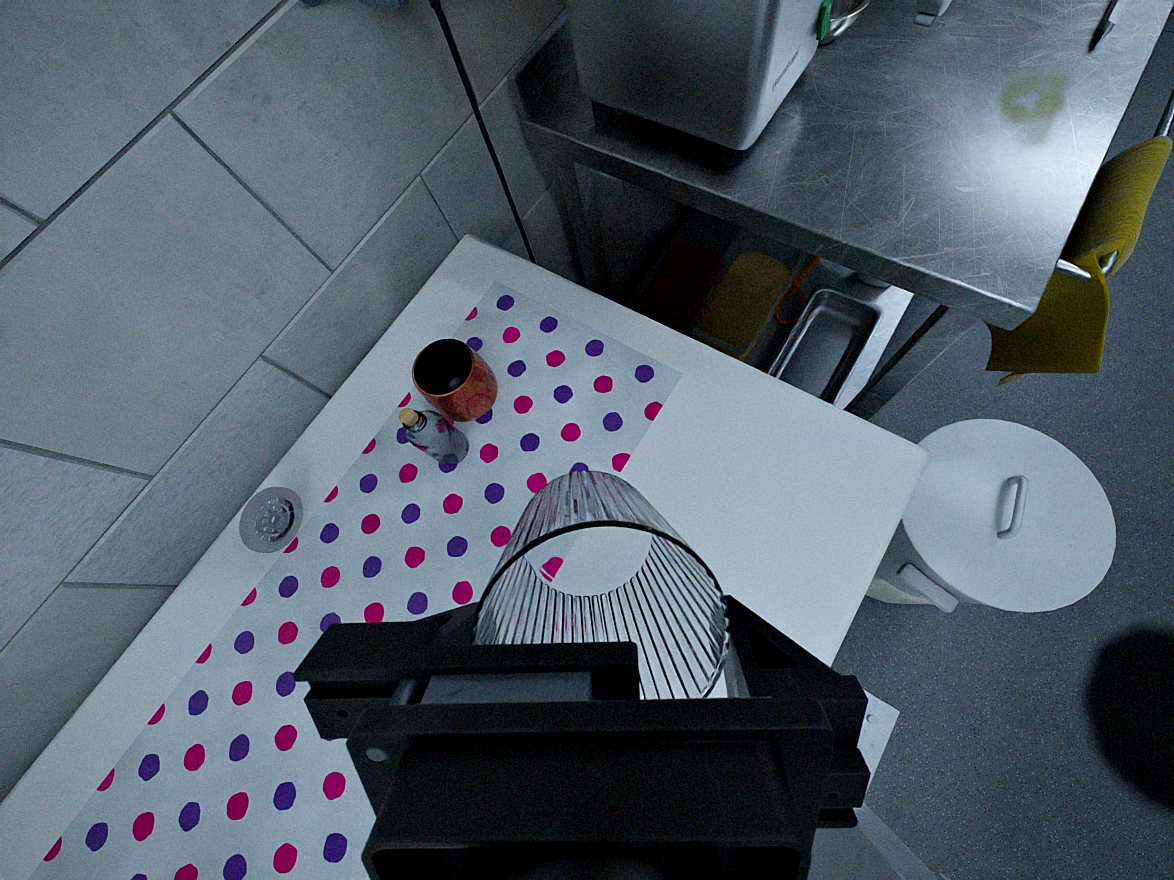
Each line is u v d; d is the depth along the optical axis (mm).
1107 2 620
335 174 514
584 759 98
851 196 573
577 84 693
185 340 469
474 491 500
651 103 588
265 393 569
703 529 460
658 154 632
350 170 526
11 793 462
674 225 1433
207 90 393
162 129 382
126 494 492
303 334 573
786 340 1138
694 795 91
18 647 475
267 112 435
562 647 120
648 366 522
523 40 638
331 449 539
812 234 572
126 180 378
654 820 87
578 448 502
